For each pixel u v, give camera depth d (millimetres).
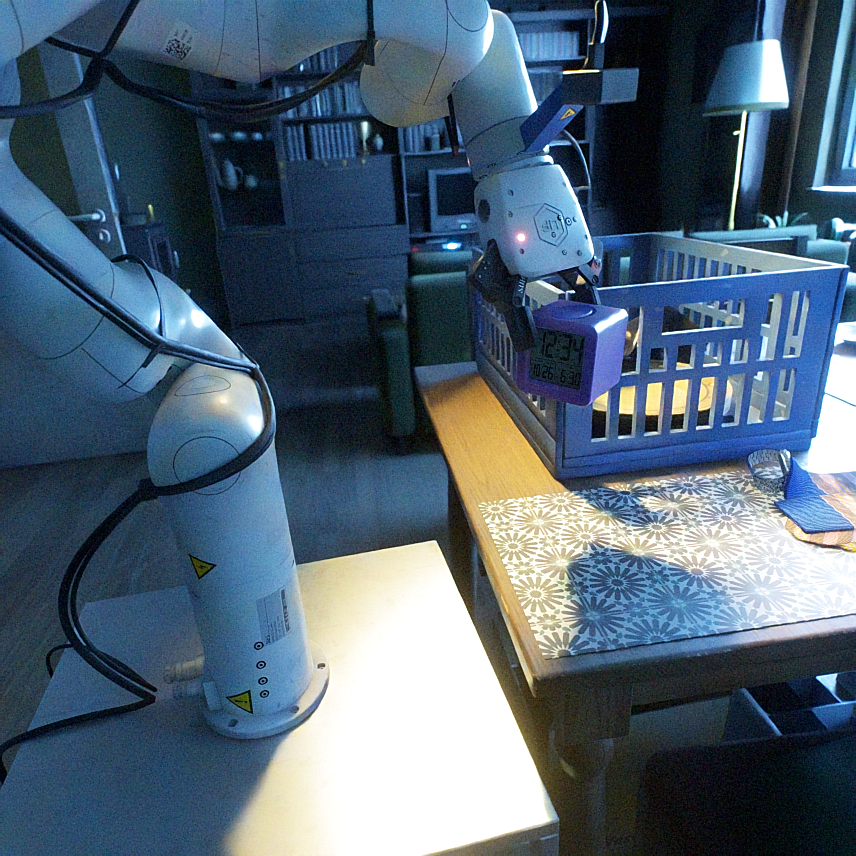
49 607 1814
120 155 4847
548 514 693
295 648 560
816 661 586
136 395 448
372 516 2174
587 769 591
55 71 2255
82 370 424
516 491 749
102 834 475
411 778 502
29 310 401
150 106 4749
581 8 4615
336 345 4421
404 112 553
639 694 572
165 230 5091
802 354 745
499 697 572
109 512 2330
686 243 1030
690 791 677
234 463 452
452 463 833
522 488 755
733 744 727
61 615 504
